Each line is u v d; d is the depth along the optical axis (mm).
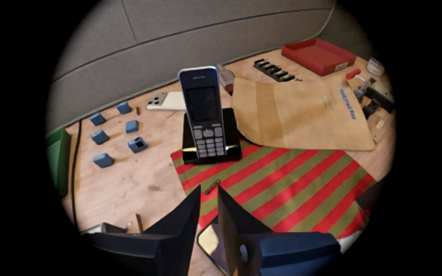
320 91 375
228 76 429
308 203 220
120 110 384
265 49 575
